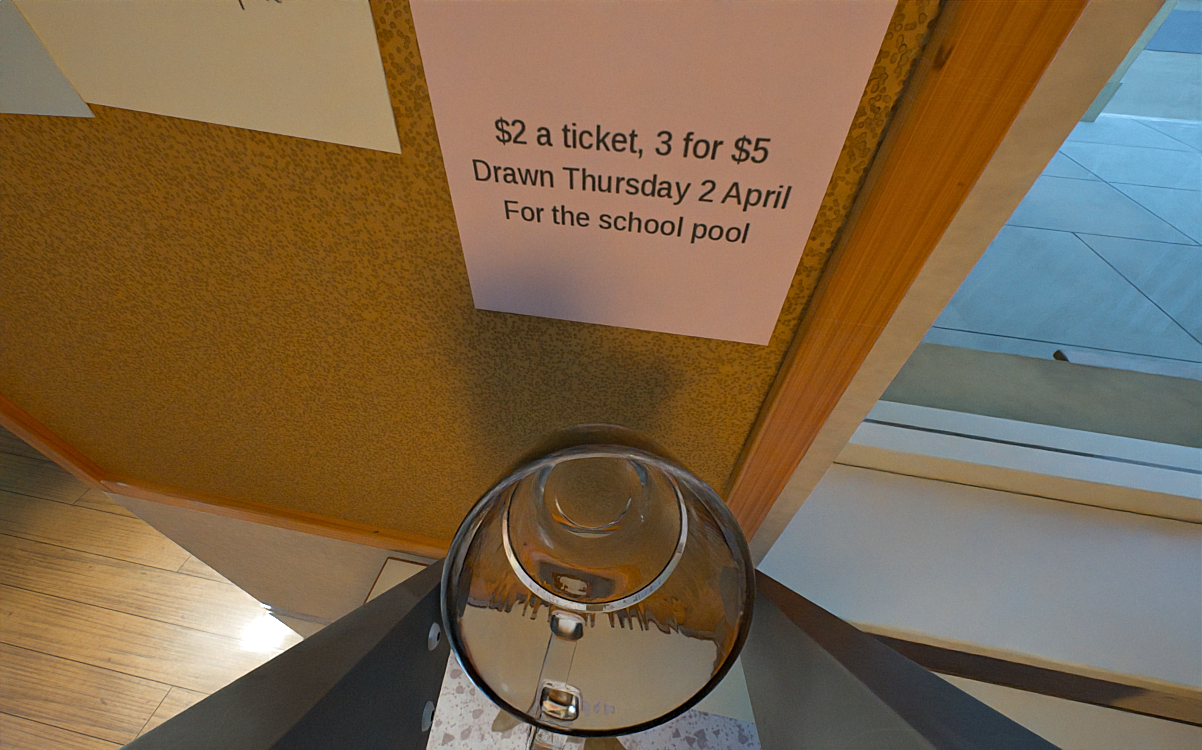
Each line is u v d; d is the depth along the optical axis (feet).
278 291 0.834
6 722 3.080
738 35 0.453
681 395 0.833
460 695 1.235
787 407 0.753
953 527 1.542
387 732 0.287
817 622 0.320
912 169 0.478
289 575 2.331
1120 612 1.366
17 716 3.105
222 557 2.322
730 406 0.830
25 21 0.569
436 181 0.626
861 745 0.238
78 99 0.631
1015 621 1.337
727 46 0.461
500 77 0.518
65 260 0.881
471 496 1.267
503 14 0.476
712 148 0.530
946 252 0.604
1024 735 0.201
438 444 1.106
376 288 0.785
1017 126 0.496
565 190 0.597
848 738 0.250
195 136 0.644
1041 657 1.275
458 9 0.480
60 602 3.611
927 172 0.477
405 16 0.497
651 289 0.680
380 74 0.540
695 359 0.766
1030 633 1.315
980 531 1.535
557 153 0.566
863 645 0.286
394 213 0.673
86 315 0.996
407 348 0.880
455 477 1.207
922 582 1.407
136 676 3.288
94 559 3.853
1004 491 1.668
